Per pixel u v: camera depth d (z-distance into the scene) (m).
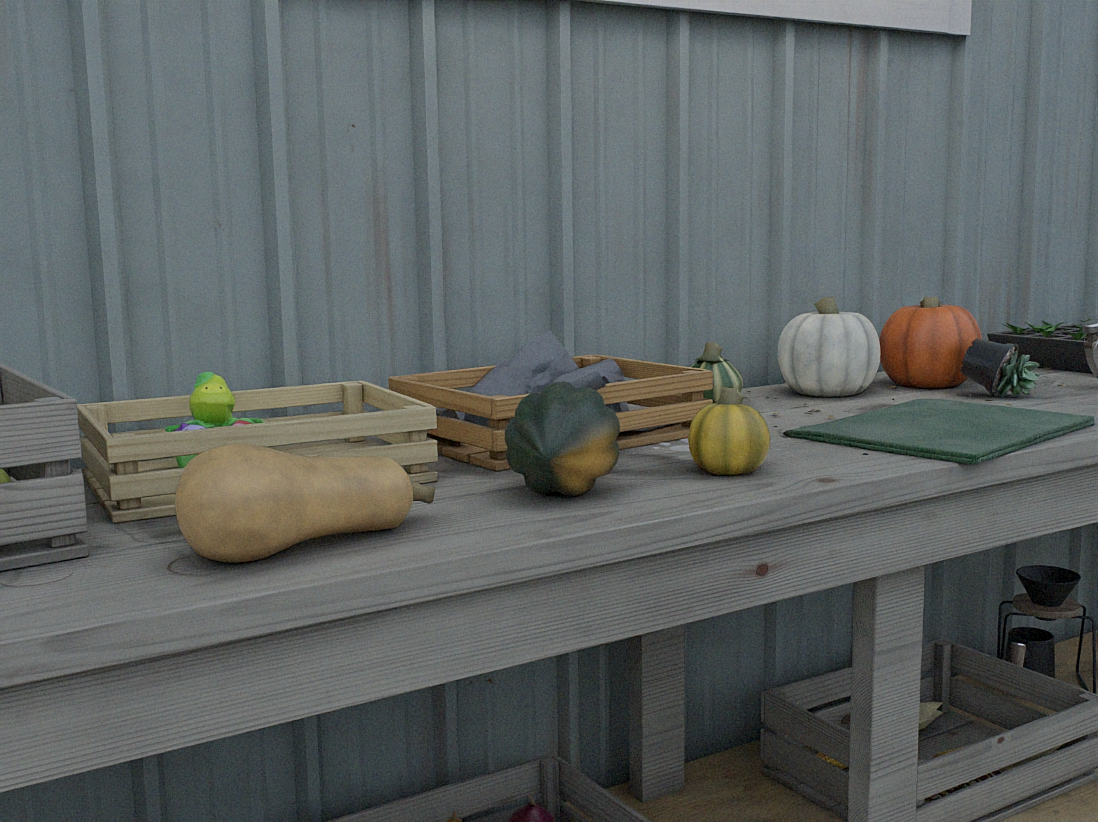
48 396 1.123
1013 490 1.516
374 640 1.062
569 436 1.234
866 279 2.208
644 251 1.940
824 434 1.562
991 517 1.500
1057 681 2.050
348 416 1.308
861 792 1.519
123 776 1.606
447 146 1.731
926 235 2.284
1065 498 1.576
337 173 1.649
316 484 1.080
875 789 1.511
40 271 1.462
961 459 1.423
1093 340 1.944
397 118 1.684
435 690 1.841
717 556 1.265
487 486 1.347
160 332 1.551
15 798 1.535
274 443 1.273
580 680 1.993
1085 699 1.980
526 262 1.828
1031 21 2.363
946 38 2.244
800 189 2.103
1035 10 2.357
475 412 1.442
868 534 1.384
